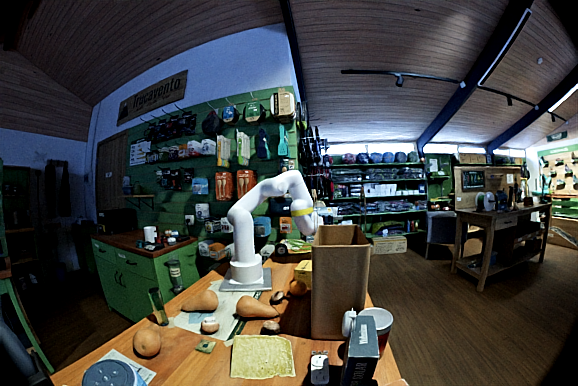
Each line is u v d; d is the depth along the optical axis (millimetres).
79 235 1601
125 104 1720
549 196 1512
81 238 1584
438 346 763
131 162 1651
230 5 1130
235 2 1106
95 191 1871
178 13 1095
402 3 941
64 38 684
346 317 207
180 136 1505
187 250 1305
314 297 345
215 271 752
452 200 3116
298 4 1154
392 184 3167
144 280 982
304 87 2222
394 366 215
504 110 1689
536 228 957
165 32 1262
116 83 1726
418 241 3293
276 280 680
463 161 2861
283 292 532
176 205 1506
